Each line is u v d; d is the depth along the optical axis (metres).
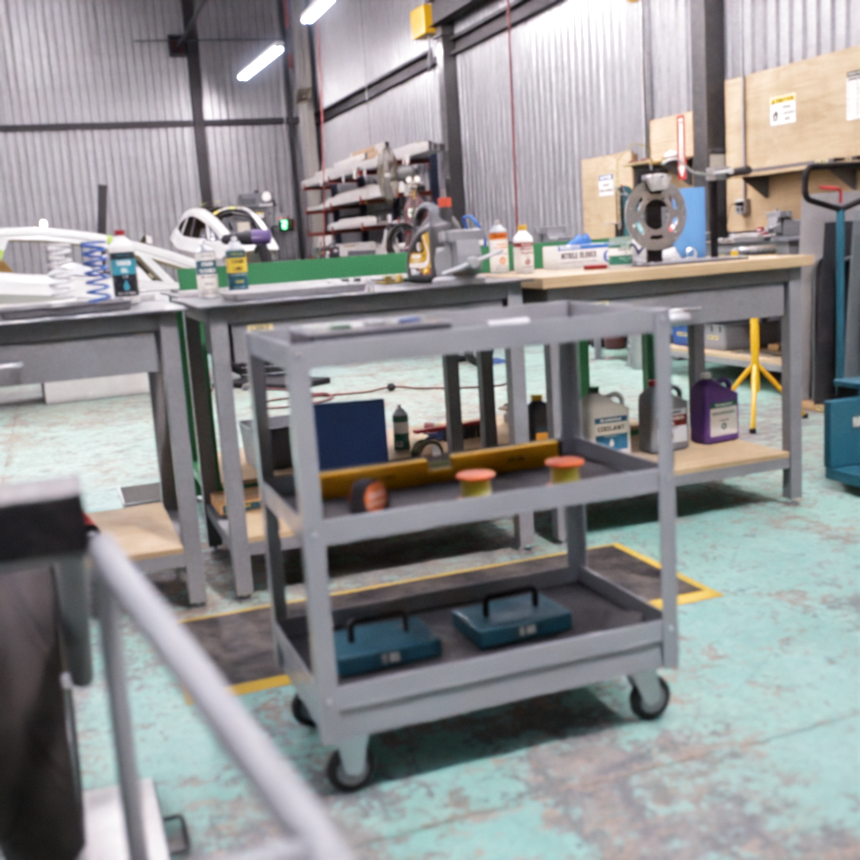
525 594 2.486
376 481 2.026
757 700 2.303
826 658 2.495
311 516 1.870
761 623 2.736
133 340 2.967
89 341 2.927
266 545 2.267
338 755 2.007
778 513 3.734
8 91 16.495
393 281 3.627
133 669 2.715
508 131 11.004
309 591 1.890
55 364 2.905
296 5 17.471
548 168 10.252
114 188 17.225
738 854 1.750
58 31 16.595
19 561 1.179
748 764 2.036
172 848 1.882
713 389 3.971
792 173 6.864
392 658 2.114
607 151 9.165
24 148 16.687
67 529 1.191
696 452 3.886
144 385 8.226
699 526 3.641
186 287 3.743
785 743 2.107
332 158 17.558
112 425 6.753
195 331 3.589
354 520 1.902
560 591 2.491
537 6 9.904
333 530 1.891
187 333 3.581
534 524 3.806
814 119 6.612
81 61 16.768
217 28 17.395
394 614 2.177
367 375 8.414
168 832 1.936
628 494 2.090
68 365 2.917
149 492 4.479
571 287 3.397
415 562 3.454
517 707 2.348
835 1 6.447
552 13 9.799
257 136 17.860
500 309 2.391
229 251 3.457
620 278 3.413
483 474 2.090
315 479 1.863
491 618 2.237
